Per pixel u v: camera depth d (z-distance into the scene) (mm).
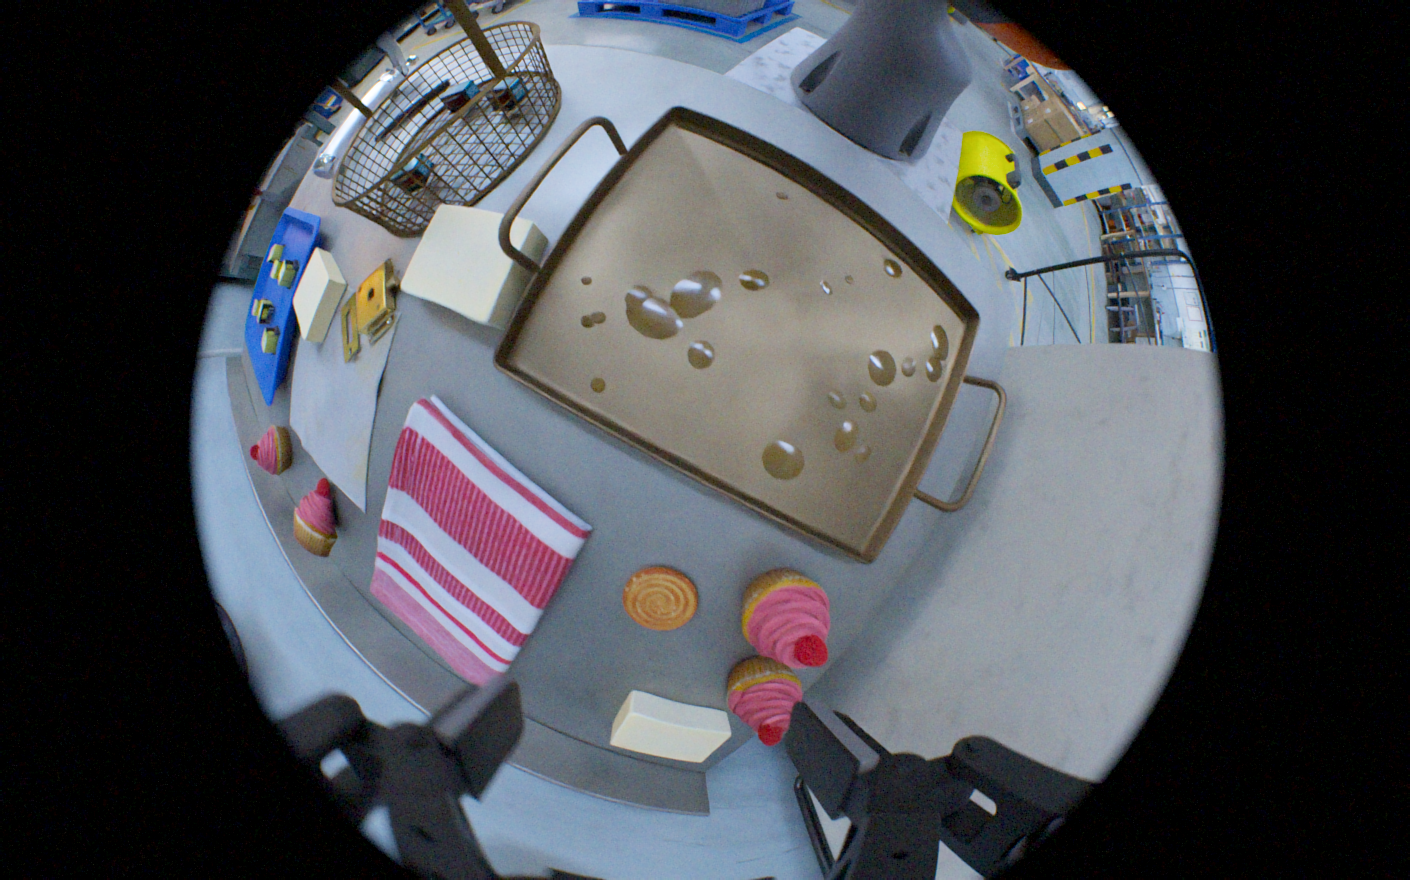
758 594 201
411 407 167
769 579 213
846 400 213
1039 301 1092
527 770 172
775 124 177
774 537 226
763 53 239
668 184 179
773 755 377
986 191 705
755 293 197
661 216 183
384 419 181
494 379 190
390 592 186
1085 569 137
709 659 238
